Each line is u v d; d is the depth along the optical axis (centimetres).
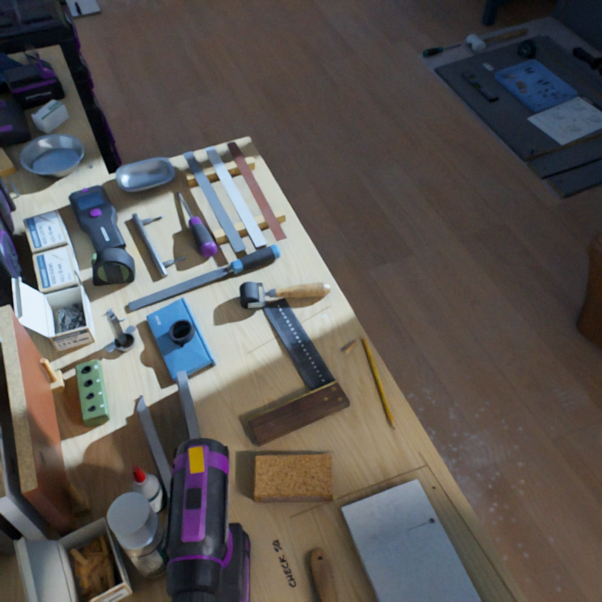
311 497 92.4
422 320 219.7
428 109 291.5
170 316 113.8
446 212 251.3
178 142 284.1
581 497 181.1
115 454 100.1
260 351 110.7
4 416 88.3
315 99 299.8
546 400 199.5
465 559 88.8
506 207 251.5
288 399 104.7
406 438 99.8
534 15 333.0
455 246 240.1
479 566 88.2
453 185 260.5
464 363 208.6
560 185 254.6
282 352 110.4
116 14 350.6
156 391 106.6
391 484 95.4
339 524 92.1
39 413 91.7
